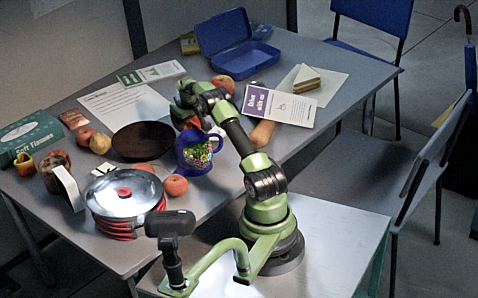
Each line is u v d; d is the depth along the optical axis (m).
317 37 3.741
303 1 4.136
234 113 1.545
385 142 2.256
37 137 1.878
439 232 2.365
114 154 1.871
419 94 3.221
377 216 1.750
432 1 4.065
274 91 1.880
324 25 3.855
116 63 2.329
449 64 3.435
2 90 2.004
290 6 2.939
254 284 1.592
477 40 3.634
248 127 1.931
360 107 3.161
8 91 2.024
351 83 2.085
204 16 2.563
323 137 2.992
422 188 2.055
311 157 2.884
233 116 1.545
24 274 2.425
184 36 2.371
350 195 2.055
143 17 2.322
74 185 1.619
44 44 2.048
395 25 2.531
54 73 2.136
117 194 1.586
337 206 1.793
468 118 2.363
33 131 1.888
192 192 1.721
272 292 1.568
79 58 2.188
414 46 3.605
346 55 2.226
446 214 2.539
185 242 1.723
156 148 1.876
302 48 2.281
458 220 2.506
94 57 2.237
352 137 2.290
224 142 1.882
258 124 1.866
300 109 1.895
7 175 1.825
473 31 3.723
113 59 2.309
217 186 1.734
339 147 2.251
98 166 1.832
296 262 1.611
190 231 1.152
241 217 1.600
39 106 2.151
